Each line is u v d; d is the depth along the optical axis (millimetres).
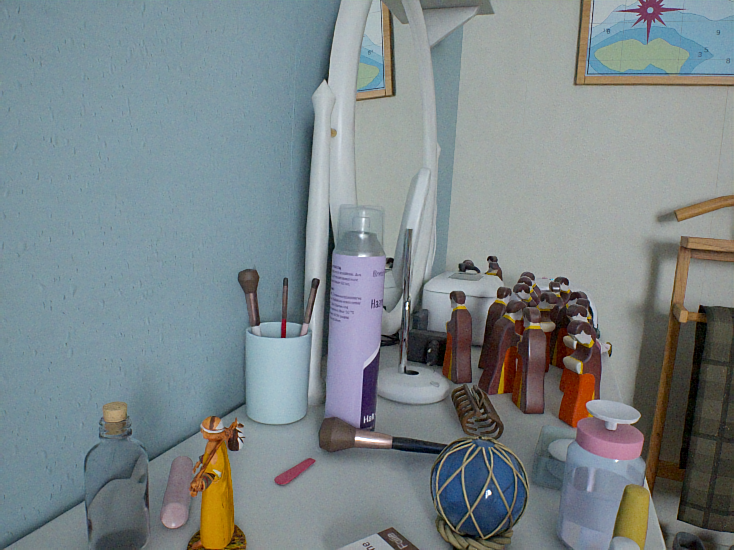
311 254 583
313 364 602
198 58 482
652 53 1370
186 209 490
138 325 447
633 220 1446
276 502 404
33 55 330
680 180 1392
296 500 409
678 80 1347
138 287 443
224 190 543
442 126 1424
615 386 718
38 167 344
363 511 399
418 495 426
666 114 1386
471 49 1552
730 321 1132
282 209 660
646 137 1410
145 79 424
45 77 341
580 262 1510
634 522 284
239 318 594
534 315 617
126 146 414
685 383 1443
